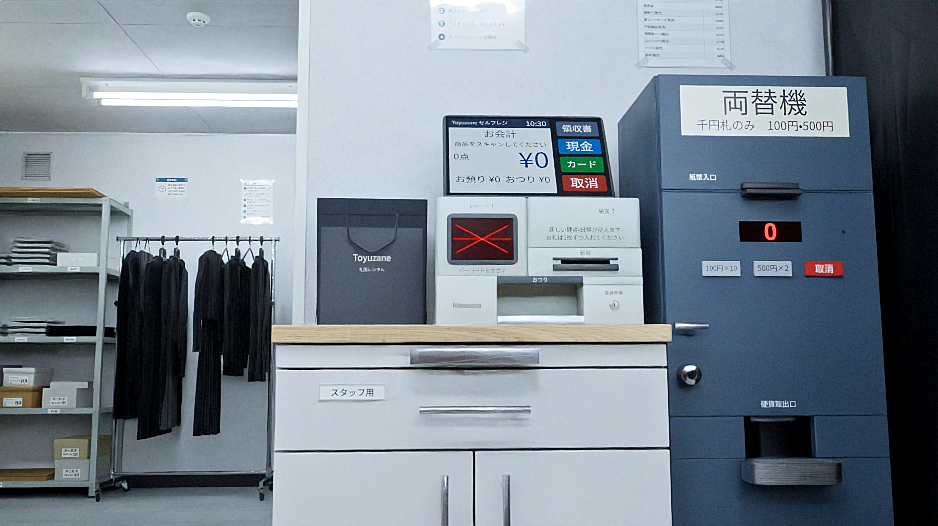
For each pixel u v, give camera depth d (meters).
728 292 1.536
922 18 1.550
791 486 1.499
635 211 1.578
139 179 5.994
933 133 1.516
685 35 2.042
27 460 5.726
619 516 1.397
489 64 2.012
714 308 1.531
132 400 5.244
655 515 1.400
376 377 1.405
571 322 1.547
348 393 1.398
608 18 2.040
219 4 3.934
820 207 1.564
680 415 1.505
